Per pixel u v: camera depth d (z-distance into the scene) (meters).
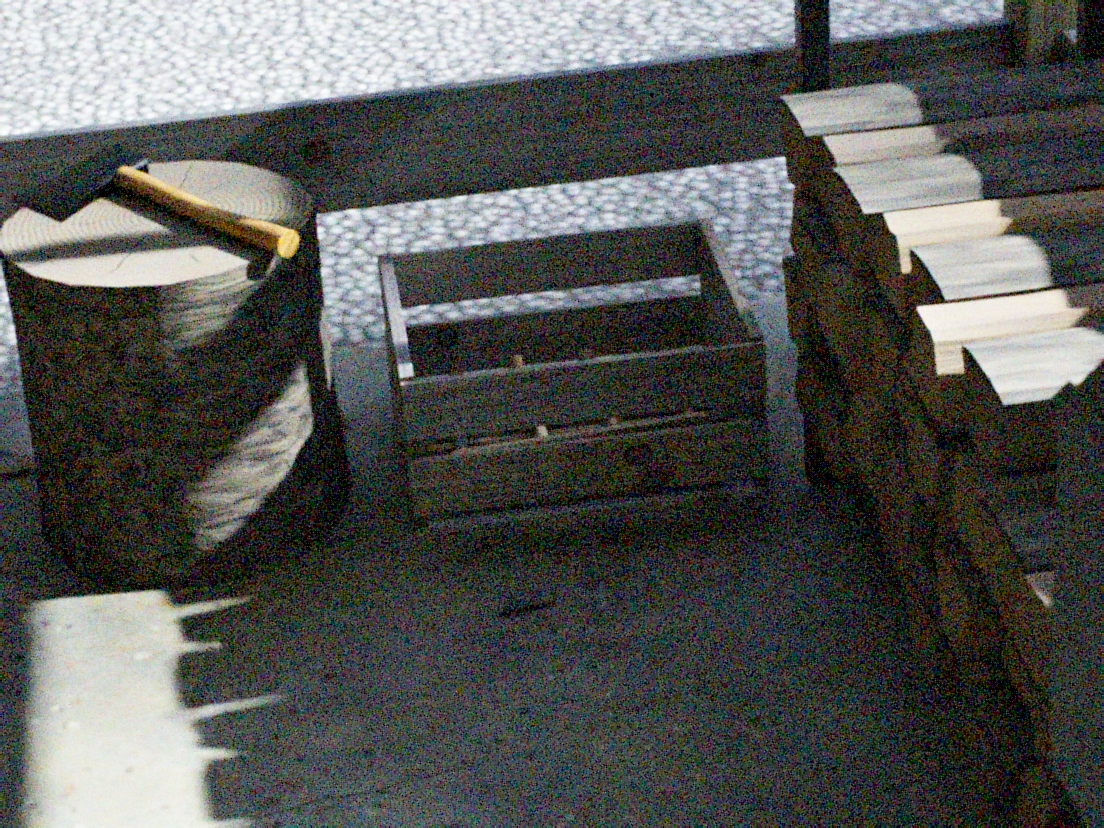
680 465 3.023
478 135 3.258
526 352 3.316
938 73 3.320
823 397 2.855
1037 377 2.240
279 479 2.961
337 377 3.396
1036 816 2.216
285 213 2.947
